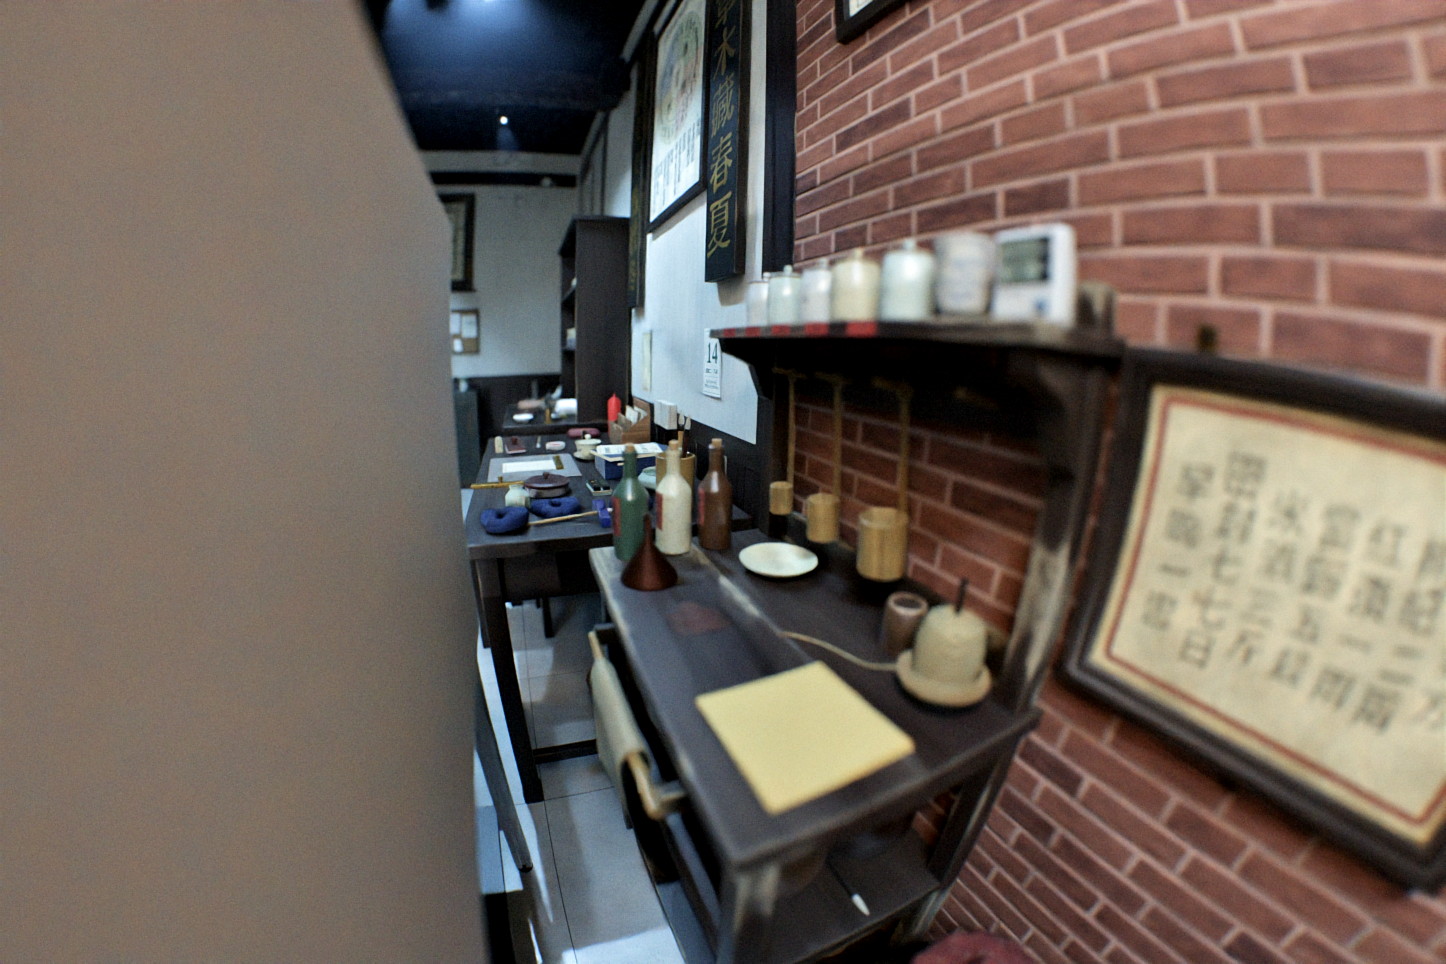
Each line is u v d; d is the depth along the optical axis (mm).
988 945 392
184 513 92
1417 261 124
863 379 746
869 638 666
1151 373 360
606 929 819
